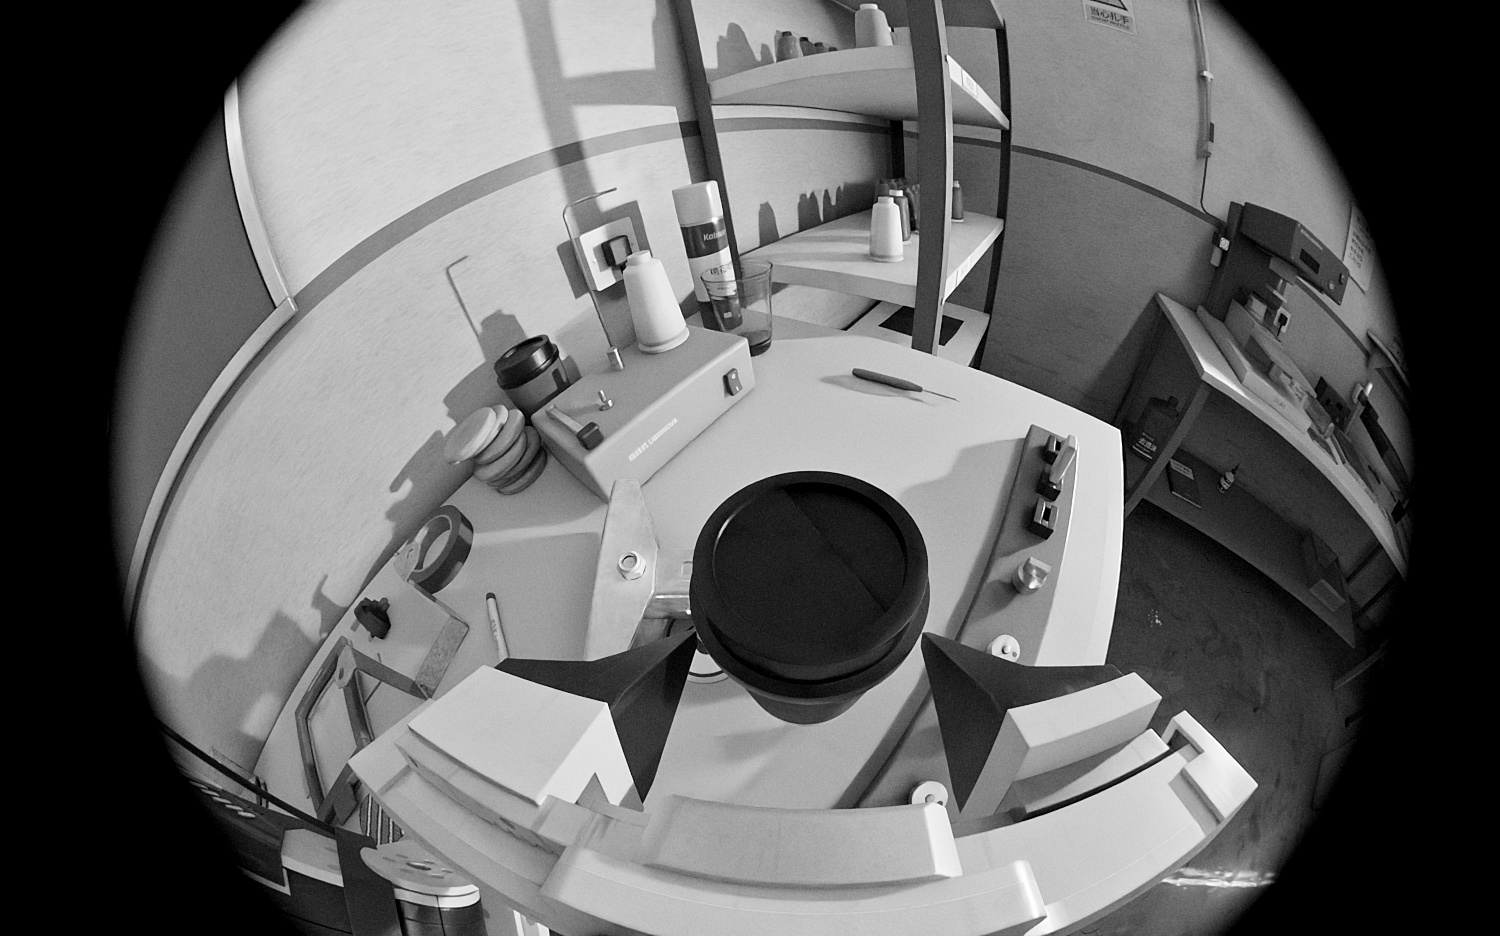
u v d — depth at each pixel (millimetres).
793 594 108
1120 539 237
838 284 539
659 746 83
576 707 60
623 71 313
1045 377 1398
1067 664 188
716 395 389
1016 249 1132
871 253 549
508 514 367
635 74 329
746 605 106
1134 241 742
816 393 429
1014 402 376
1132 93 342
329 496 256
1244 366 379
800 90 391
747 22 369
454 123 205
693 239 452
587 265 432
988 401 383
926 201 359
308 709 163
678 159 473
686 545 312
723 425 412
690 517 331
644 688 79
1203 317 599
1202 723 437
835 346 497
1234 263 383
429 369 337
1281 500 546
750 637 97
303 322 170
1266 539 549
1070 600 218
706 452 386
